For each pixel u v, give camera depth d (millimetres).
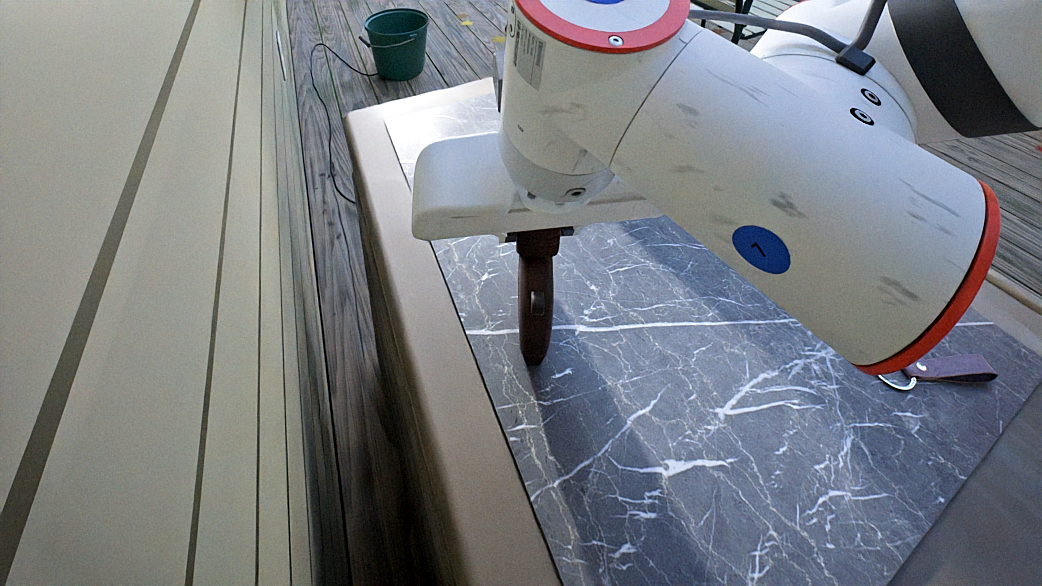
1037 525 307
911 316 131
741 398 369
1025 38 172
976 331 423
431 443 344
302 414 468
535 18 180
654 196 180
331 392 863
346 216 1241
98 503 107
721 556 289
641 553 289
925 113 198
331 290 1047
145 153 171
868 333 138
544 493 314
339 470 761
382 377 815
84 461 104
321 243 1161
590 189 256
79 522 99
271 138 620
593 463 329
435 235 324
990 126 189
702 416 357
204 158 254
